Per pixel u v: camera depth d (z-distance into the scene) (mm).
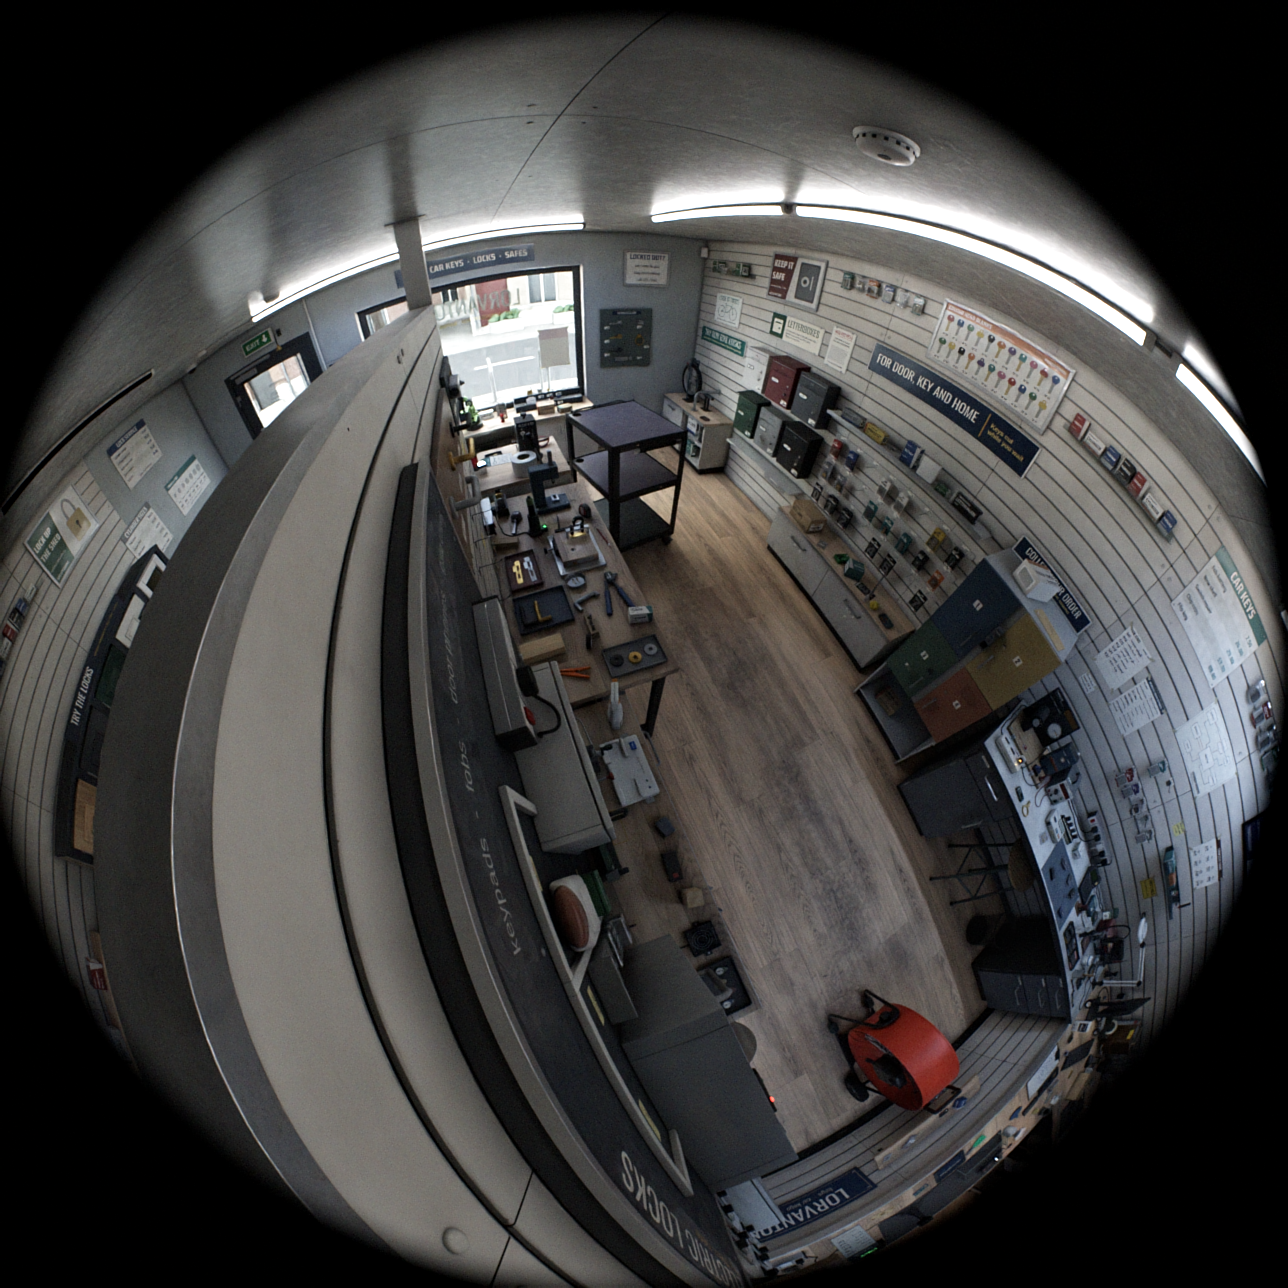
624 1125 161
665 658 1439
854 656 2386
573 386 3241
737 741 2157
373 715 235
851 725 2214
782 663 2454
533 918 297
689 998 417
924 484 1530
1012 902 1364
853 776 2030
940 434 1419
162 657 80
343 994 87
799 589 2828
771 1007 1328
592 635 1460
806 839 1838
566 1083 146
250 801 94
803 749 2130
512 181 461
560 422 3175
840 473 2214
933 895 1574
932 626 1564
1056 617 1024
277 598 147
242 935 58
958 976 1227
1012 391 886
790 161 259
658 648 1464
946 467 1479
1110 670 812
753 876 1739
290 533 165
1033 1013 601
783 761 2090
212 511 139
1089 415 563
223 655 98
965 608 1339
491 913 212
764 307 2092
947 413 1307
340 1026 72
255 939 63
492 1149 74
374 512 319
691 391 3644
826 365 1918
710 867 1771
